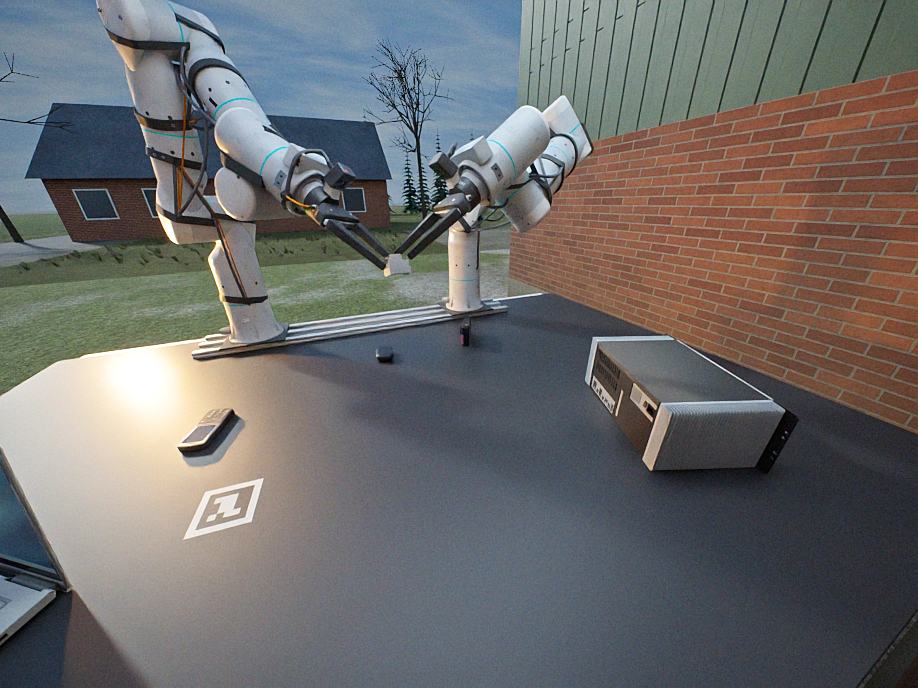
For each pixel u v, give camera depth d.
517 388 0.773
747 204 1.831
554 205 3.382
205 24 0.657
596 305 3.080
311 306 4.351
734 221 1.907
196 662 0.309
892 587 0.361
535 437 0.611
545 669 0.304
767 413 0.481
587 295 3.169
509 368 0.867
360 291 5.071
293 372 0.858
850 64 1.379
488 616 0.345
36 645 0.319
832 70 1.432
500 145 0.595
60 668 0.303
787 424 0.480
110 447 0.593
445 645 0.322
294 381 0.814
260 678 0.299
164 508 0.472
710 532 0.429
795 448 0.573
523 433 0.622
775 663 0.303
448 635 0.330
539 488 0.501
